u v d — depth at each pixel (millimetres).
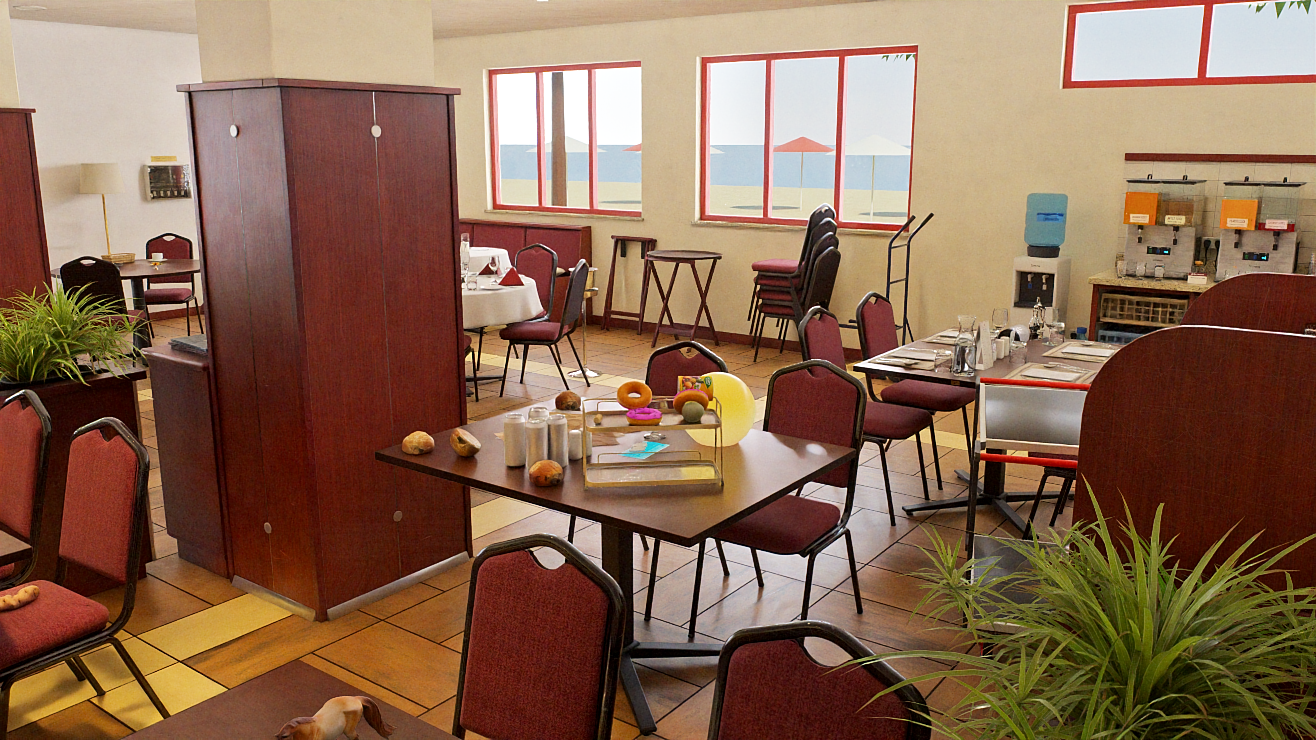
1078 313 7190
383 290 3769
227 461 3926
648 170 9191
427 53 3880
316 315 3548
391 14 3724
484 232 10373
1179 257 6410
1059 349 4894
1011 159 7284
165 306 10091
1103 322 6691
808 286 7845
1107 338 6502
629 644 3417
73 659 3127
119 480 2853
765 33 8268
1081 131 6973
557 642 2009
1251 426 1816
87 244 9413
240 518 3941
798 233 8400
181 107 9969
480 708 2107
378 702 1801
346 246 3613
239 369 3765
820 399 3709
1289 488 1797
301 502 3669
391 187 3740
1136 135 6773
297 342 3502
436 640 3592
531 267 8012
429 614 3790
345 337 3658
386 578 3952
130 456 2844
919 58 7554
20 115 6004
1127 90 6759
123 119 9534
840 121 8093
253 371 3711
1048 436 3228
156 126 9794
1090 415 1980
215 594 3950
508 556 2099
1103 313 6542
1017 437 3216
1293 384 1766
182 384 4016
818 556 4332
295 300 3467
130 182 9661
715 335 8784
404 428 3933
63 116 9104
